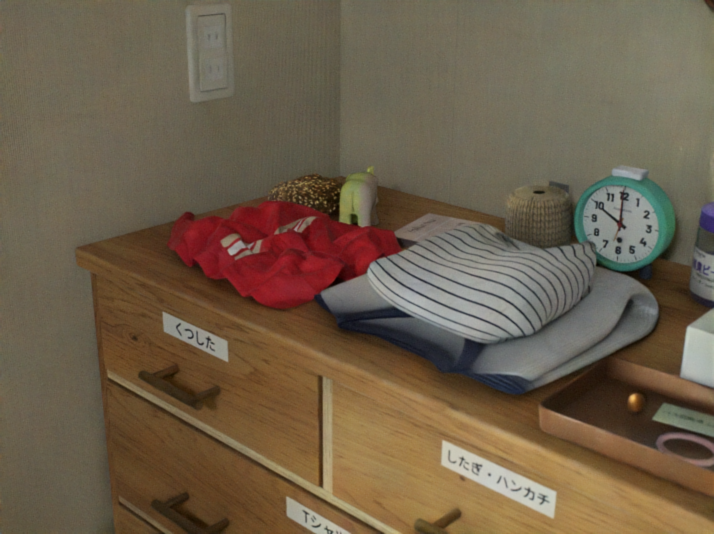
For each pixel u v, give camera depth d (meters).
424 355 0.834
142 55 1.151
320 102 1.391
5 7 1.013
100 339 1.170
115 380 1.171
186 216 1.111
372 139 1.396
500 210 1.270
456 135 1.288
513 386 0.781
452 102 1.279
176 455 1.108
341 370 0.847
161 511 1.081
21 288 1.108
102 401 1.208
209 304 0.965
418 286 0.863
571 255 0.886
